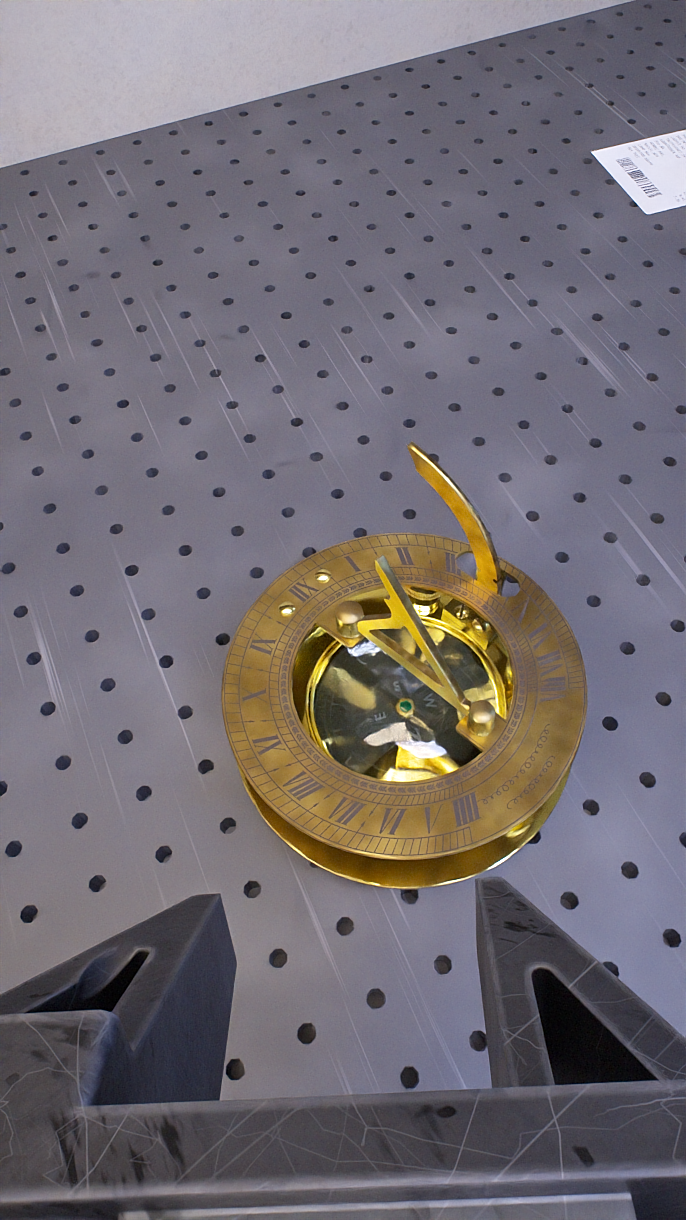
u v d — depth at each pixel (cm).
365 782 26.1
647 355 42.7
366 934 28.5
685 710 32.4
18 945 28.6
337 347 43.6
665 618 34.6
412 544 31.1
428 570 30.4
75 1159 6.6
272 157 52.9
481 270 46.6
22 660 34.4
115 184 51.8
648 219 48.6
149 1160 6.5
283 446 40.1
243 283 46.5
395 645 27.7
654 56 58.1
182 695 33.4
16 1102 7.0
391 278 46.4
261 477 39.2
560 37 59.9
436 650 25.6
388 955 28.1
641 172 50.9
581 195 50.0
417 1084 26.1
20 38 54.9
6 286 47.0
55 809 31.0
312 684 29.4
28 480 39.4
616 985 10.3
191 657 34.2
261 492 38.7
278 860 29.8
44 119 59.5
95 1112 6.9
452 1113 6.6
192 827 30.6
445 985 27.6
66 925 28.9
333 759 26.6
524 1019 10.0
